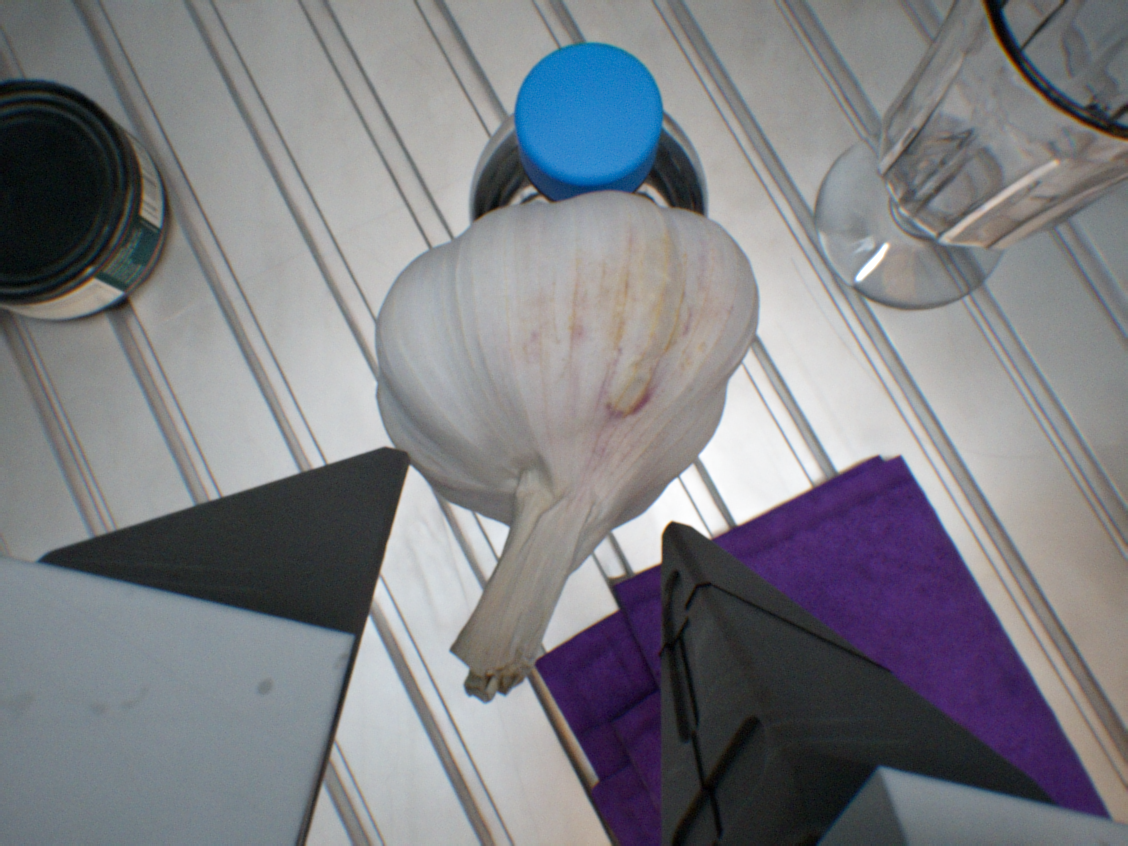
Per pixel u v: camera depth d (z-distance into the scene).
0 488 0.332
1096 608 0.302
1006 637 0.290
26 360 0.345
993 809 0.061
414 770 0.309
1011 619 0.303
